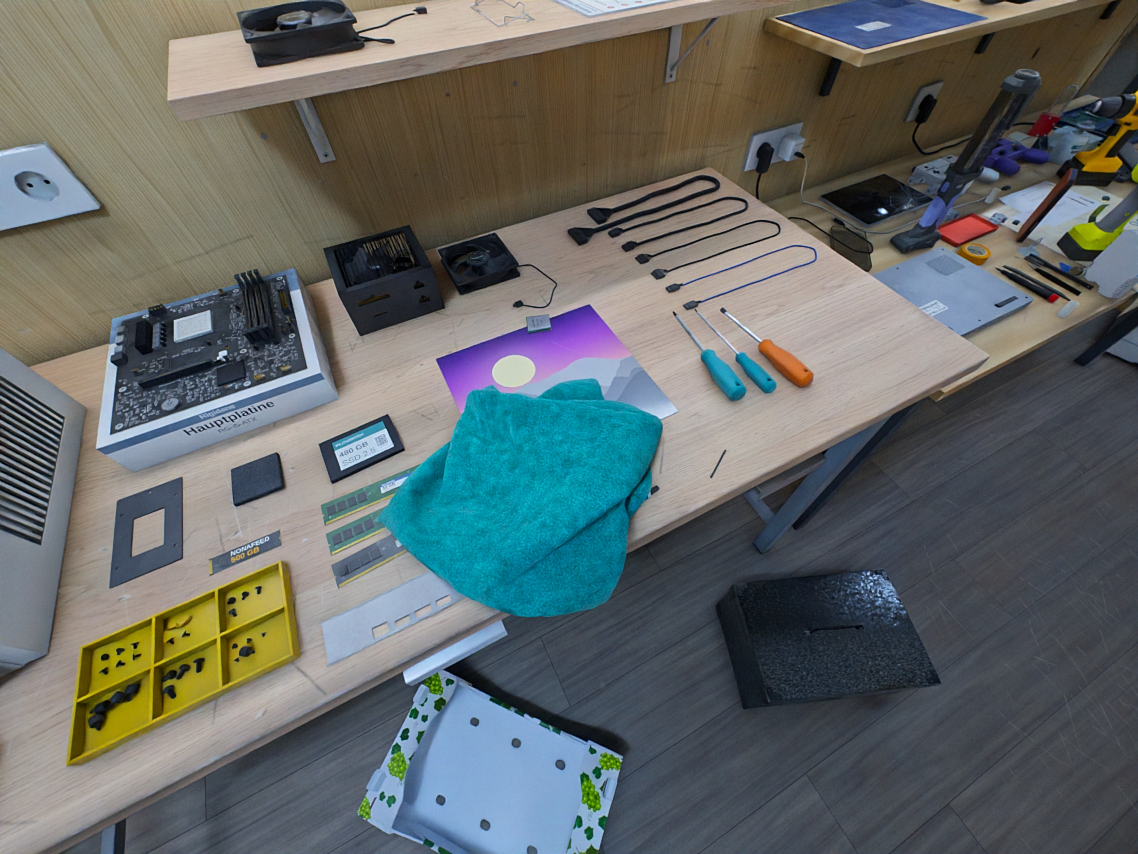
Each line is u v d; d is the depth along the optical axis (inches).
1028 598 52.59
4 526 19.91
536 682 48.76
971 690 47.45
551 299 32.14
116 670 18.91
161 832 42.42
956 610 52.01
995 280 39.61
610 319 30.90
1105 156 47.74
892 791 42.87
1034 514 58.52
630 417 22.48
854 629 43.43
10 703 18.42
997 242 44.09
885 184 50.32
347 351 29.69
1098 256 39.73
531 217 38.79
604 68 32.90
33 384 24.34
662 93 36.22
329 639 19.42
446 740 45.82
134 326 27.94
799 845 40.85
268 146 27.41
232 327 27.69
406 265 29.93
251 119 26.19
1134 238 37.10
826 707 46.85
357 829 42.18
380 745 45.85
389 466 24.49
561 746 45.31
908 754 44.46
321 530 22.44
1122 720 45.70
